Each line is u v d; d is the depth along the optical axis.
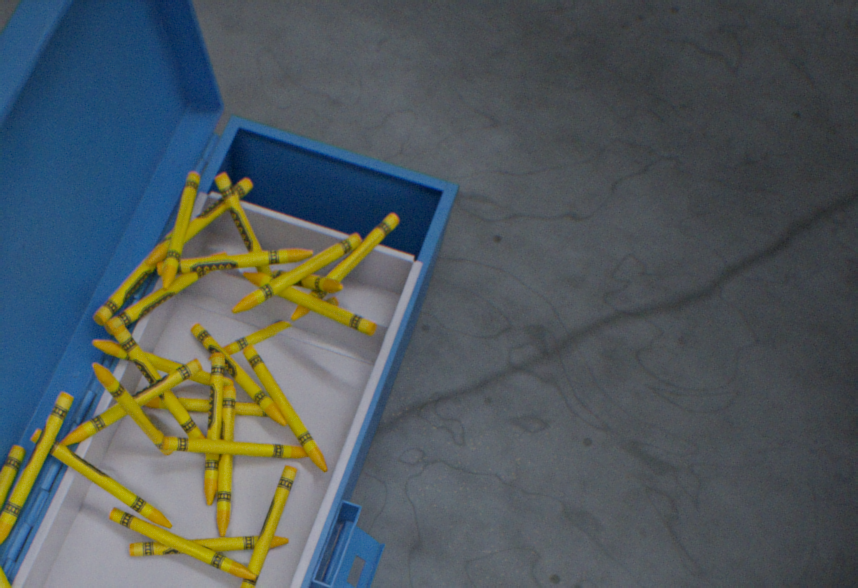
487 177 0.784
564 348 0.734
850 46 0.831
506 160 0.789
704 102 0.810
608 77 0.818
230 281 0.603
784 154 0.794
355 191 0.655
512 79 0.816
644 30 0.834
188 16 0.574
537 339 0.737
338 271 0.588
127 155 0.588
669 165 0.789
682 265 0.759
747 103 0.810
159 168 0.621
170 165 0.620
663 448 0.709
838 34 0.835
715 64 0.823
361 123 0.800
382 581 0.674
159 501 0.583
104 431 0.575
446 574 0.676
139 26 0.567
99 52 0.538
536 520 0.690
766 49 0.829
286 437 0.598
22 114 0.494
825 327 0.743
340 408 0.605
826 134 0.801
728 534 0.688
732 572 0.679
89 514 0.580
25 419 0.559
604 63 0.822
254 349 0.598
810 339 0.739
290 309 0.607
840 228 0.772
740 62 0.824
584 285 0.752
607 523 0.690
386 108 0.805
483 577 0.676
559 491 0.697
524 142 0.795
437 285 0.751
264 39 0.827
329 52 0.823
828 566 0.681
